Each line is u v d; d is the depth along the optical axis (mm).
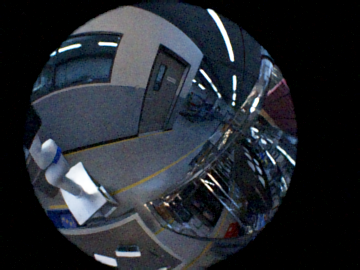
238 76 2576
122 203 820
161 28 450
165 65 1201
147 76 1121
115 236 122
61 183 140
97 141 1324
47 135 396
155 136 2272
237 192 1339
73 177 323
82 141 1070
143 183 1183
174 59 1168
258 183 83
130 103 1310
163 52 954
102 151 1346
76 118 786
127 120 1514
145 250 99
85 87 637
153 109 1881
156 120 2213
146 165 1477
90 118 977
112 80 844
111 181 1010
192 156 2083
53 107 362
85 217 175
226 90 7004
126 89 1085
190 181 204
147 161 1556
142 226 206
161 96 1743
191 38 1614
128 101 1259
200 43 1725
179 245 416
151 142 2028
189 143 2542
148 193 1073
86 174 405
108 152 1388
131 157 1503
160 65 1156
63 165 167
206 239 146
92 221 236
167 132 2638
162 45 754
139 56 780
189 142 2589
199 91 12193
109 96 985
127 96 1183
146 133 2252
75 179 324
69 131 777
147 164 1501
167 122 2380
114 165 1241
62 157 173
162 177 1375
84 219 159
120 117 1368
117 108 1213
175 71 1420
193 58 1211
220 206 328
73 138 893
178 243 450
